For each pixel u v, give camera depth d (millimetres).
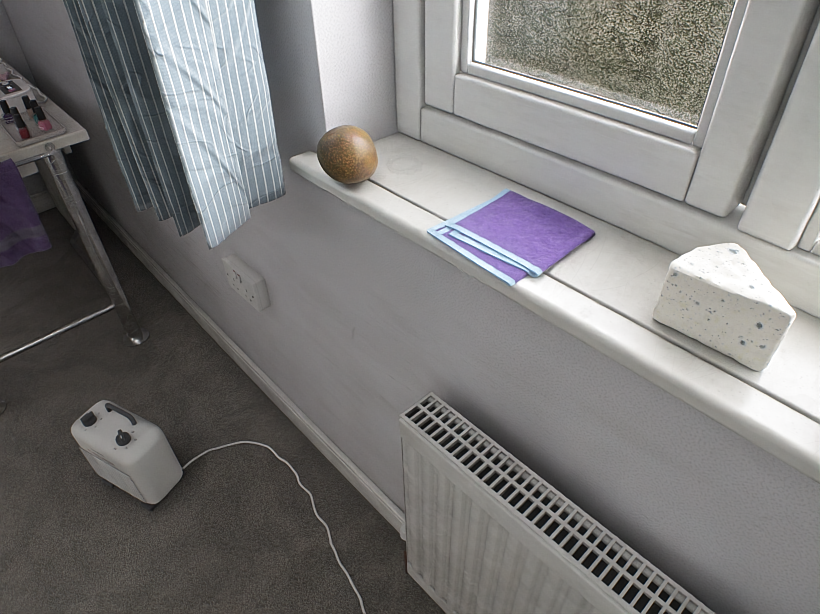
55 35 1701
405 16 747
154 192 751
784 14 440
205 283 1686
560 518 685
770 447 434
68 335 1927
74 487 1465
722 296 467
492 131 742
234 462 1522
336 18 712
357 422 1250
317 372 1294
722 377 475
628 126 600
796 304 537
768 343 457
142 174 731
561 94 647
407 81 805
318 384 1329
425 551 1007
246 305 1470
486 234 636
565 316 543
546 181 702
